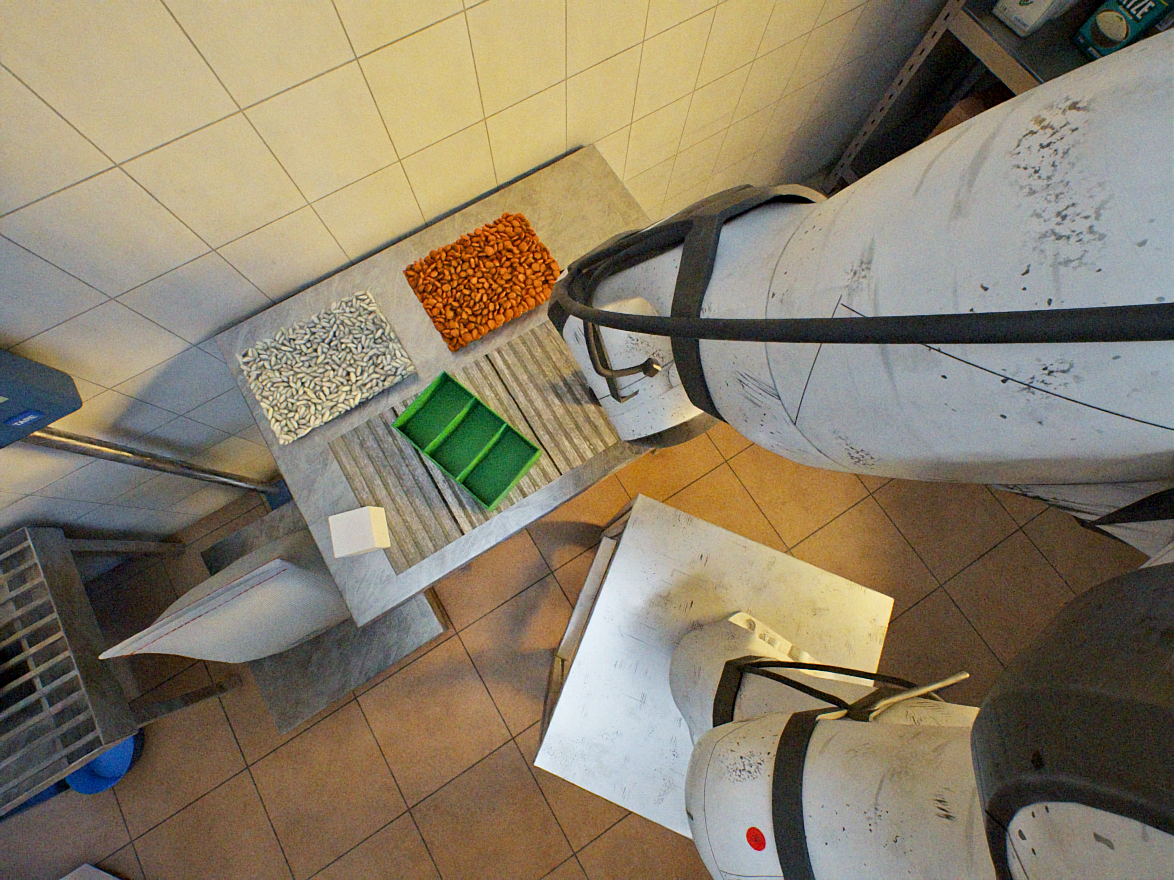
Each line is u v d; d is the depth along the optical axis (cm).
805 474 138.3
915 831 21.0
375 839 116.6
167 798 118.2
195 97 52.6
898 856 21.5
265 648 97.4
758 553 68.4
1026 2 100.6
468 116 72.5
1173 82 8.2
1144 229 8.1
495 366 78.6
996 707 8.0
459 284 80.0
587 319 18.9
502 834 117.0
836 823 24.6
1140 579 7.6
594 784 61.5
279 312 80.7
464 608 129.0
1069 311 8.4
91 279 63.0
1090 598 8.1
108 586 129.5
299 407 74.9
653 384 38.4
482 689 124.4
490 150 80.0
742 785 28.8
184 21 47.1
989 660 127.2
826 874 24.6
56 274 60.2
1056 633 7.9
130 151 53.6
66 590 94.2
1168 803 5.4
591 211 85.8
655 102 91.5
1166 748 5.6
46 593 96.5
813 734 28.9
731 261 19.7
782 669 45.7
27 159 49.5
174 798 118.2
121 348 74.1
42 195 52.7
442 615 128.5
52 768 89.4
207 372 88.1
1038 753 7.0
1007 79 106.0
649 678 64.5
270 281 78.5
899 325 10.1
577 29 70.1
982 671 126.5
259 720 122.3
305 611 94.8
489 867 115.4
